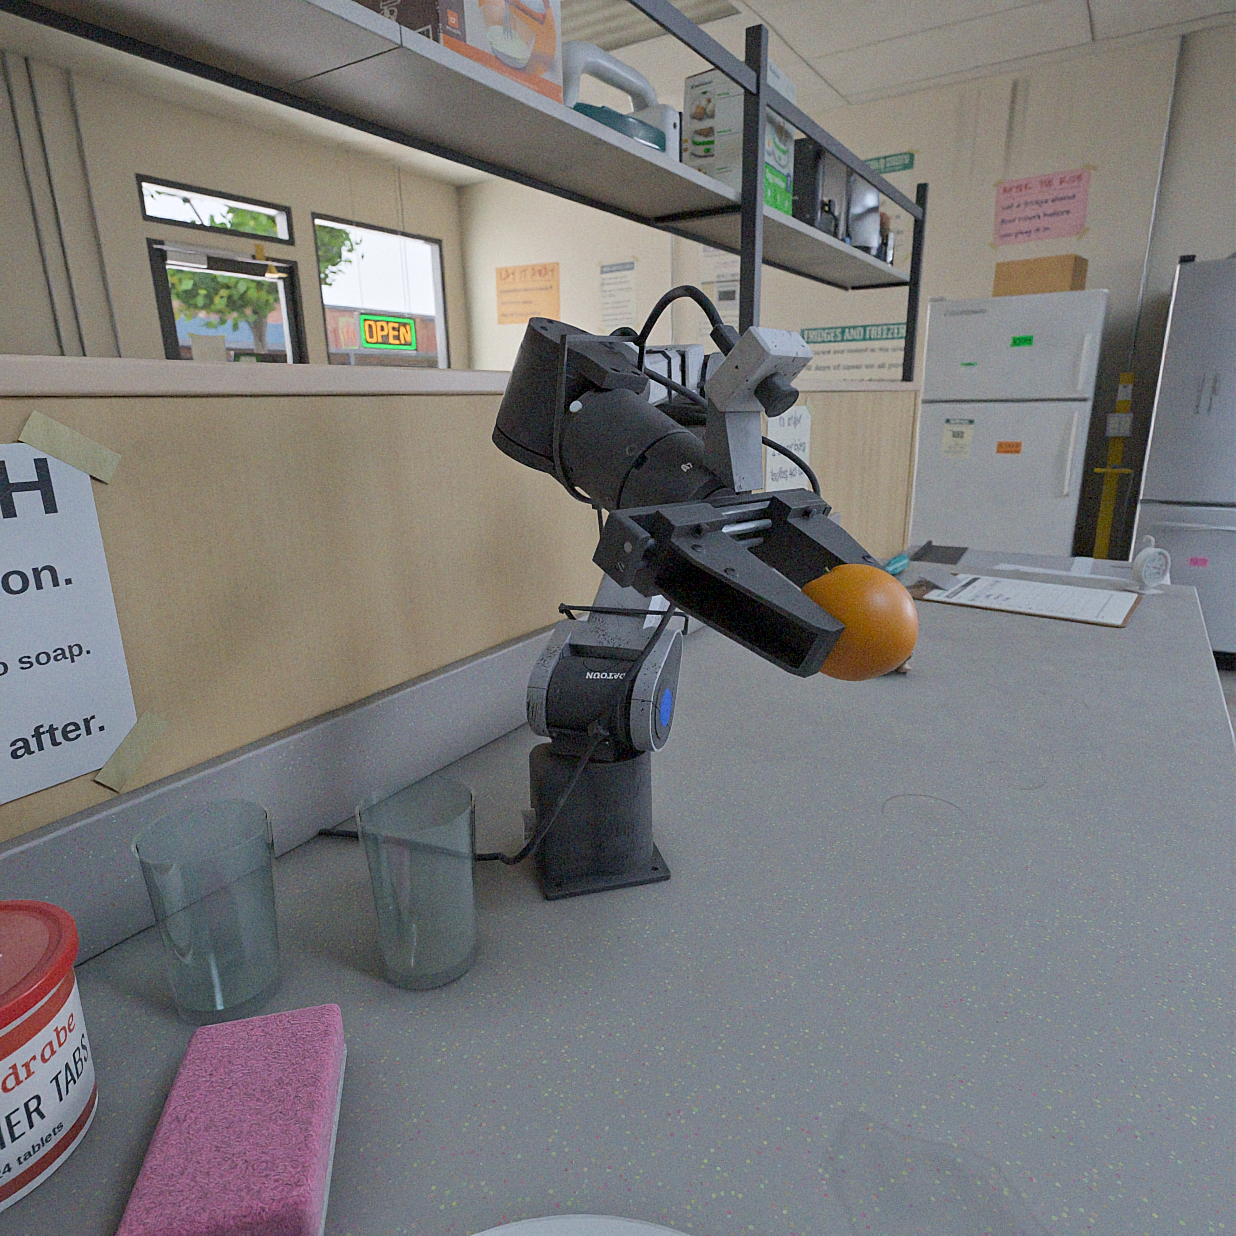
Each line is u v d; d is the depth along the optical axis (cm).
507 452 44.0
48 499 45.3
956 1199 33.5
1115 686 90.9
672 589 33.8
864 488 186.4
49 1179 35.1
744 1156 35.5
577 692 53.4
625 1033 42.4
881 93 440.7
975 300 377.6
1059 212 416.9
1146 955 47.7
